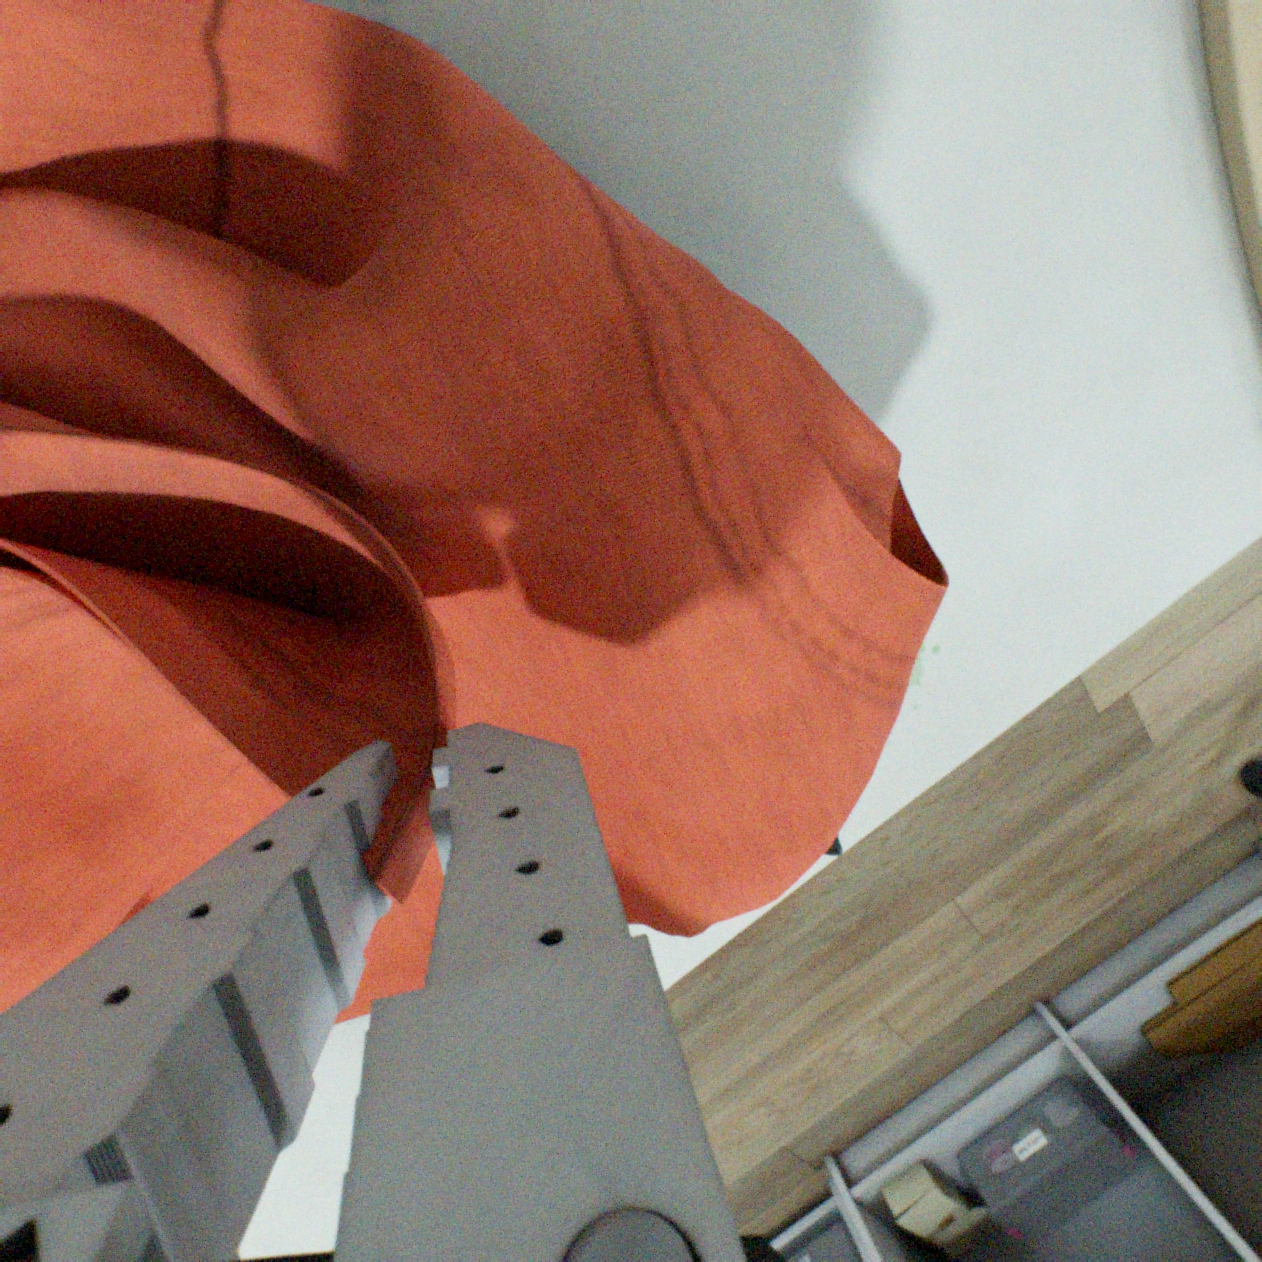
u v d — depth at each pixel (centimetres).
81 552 13.9
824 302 16.8
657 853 15.2
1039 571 21.7
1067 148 16.8
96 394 12.6
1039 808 159.1
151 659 10.9
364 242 12.5
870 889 156.0
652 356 10.4
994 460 19.7
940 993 178.5
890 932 163.7
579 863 7.7
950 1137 187.7
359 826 9.6
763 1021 165.2
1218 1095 201.2
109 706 15.2
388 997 5.2
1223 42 16.3
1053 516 21.0
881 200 16.2
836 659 12.4
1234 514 22.7
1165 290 18.9
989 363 18.5
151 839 15.7
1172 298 19.1
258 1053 7.4
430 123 10.4
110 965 7.3
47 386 12.4
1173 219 18.2
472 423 10.7
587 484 10.9
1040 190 17.0
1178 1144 199.8
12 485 11.3
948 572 20.9
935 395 18.5
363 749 10.6
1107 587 22.7
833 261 16.5
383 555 11.5
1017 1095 187.6
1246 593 147.9
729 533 11.3
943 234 16.8
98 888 15.2
